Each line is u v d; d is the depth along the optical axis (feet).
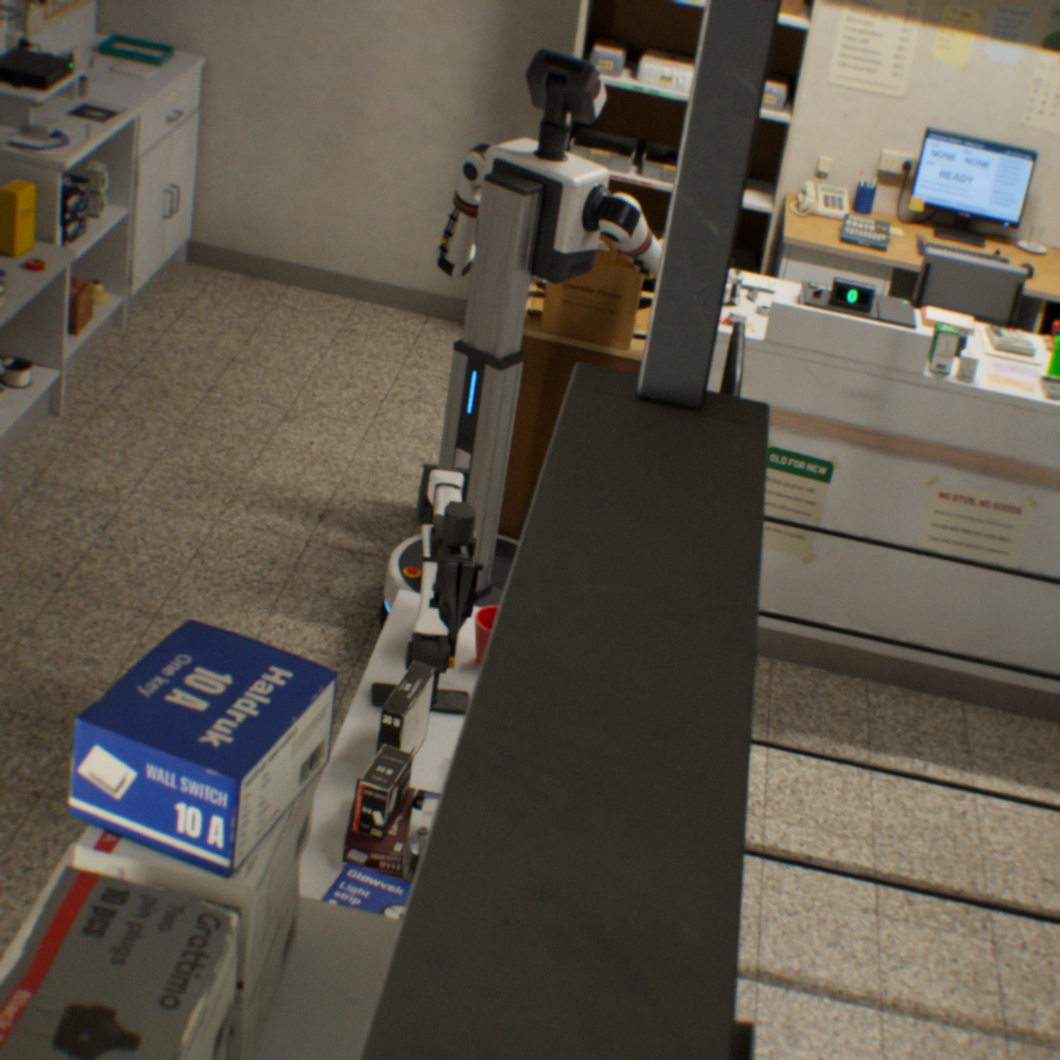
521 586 2.847
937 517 18.083
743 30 3.264
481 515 16.628
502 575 17.563
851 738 17.829
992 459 17.723
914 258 22.531
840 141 23.779
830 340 17.554
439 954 2.086
